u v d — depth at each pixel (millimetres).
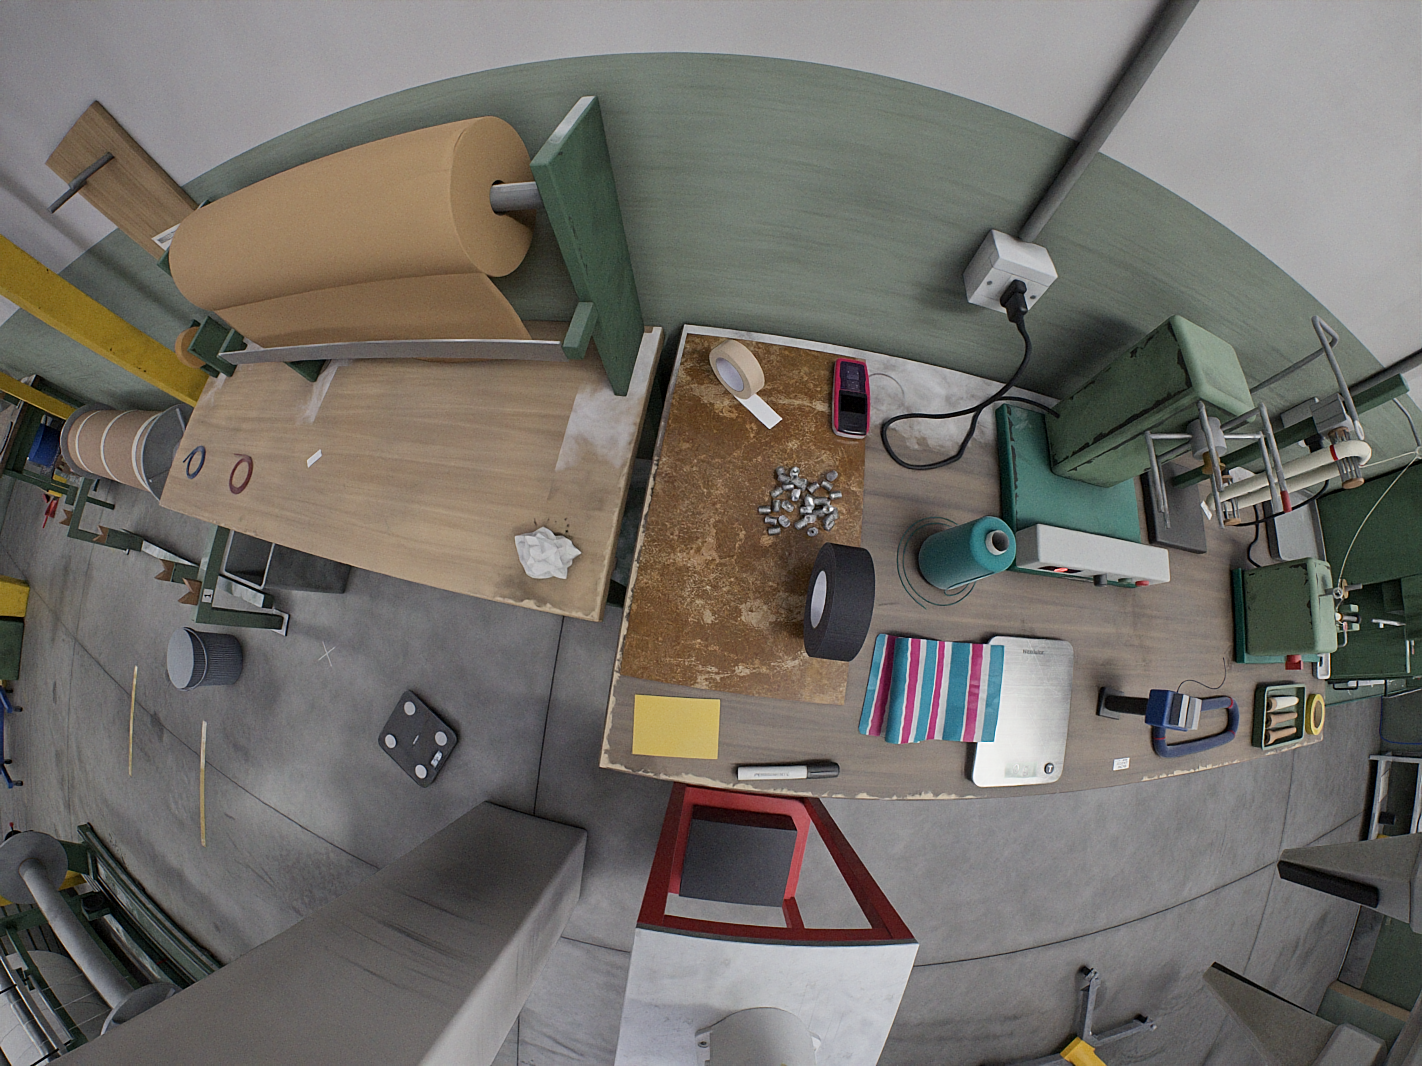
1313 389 352
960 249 434
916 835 1217
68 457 942
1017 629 550
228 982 236
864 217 427
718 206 449
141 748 1159
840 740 517
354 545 602
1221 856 1047
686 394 637
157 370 581
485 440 646
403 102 295
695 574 570
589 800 1261
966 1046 925
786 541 581
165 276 477
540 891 830
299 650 1360
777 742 518
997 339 566
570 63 279
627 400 661
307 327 466
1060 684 510
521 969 648
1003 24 183
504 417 656
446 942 558
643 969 419
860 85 277
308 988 313
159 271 457
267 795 1185
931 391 645
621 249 494
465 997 439
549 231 505
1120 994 906
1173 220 277
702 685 534
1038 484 575
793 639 548
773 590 565
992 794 489
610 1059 957
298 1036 226
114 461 898
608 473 630
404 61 249
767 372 647
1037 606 557
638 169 406
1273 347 340
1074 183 285
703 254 530
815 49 251
